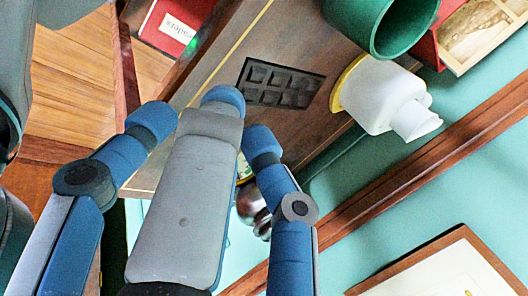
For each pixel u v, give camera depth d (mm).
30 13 136
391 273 369
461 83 395
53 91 929
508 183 328
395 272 366
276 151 148
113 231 1086
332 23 248
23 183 832
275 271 102
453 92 399
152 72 1031
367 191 434
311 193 513
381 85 301
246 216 409
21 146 912
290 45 274
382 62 314
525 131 330
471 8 305
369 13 195
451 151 366
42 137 1041
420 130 315
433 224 369
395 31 240
